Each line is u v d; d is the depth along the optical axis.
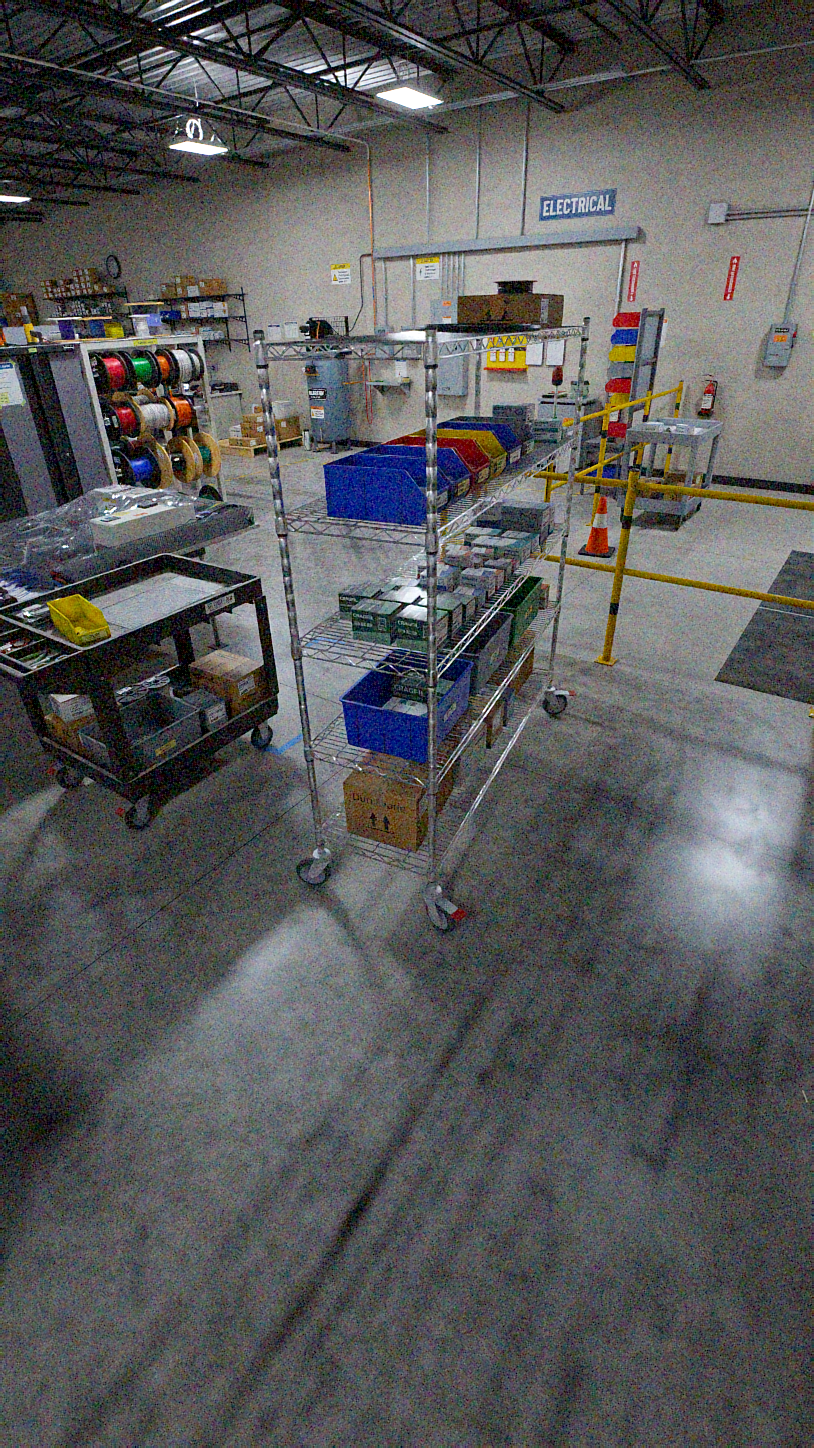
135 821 2.653
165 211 10.330
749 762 2.980
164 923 2.273
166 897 2.375
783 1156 1.587
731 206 6.406
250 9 4.788
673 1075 1.773
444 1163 1.603
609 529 6.148
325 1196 1.547
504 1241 1.460
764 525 6.171
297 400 10.558
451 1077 1.788
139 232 10.823
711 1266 1.404
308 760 2.093
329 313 9.517
